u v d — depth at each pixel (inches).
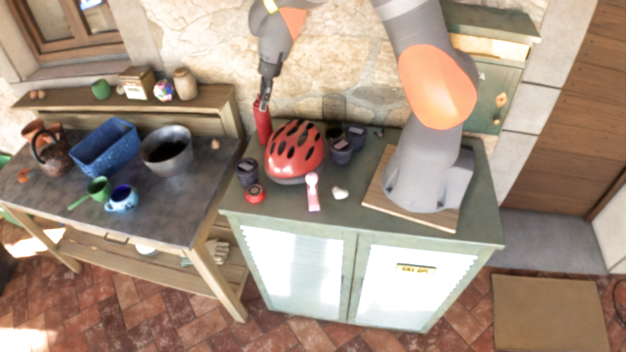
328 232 38.17
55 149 47.84
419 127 32.36
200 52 44.71
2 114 66.99
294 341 62.69
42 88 56.63
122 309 68.48
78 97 50.80
